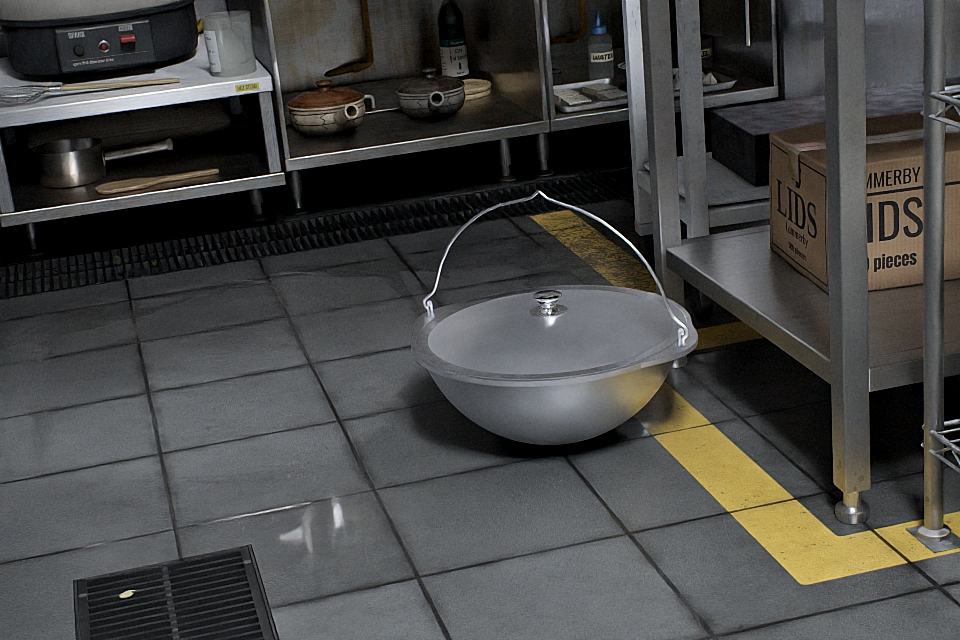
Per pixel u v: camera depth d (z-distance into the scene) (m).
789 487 2.296
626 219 3.694
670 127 2.643
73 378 3.019
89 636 2.077
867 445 2.140
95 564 2.271
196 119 4.053
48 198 3.691
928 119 1.926
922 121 2.541
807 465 2.359
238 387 2.890
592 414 2.365
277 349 3.066
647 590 2.052
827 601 1.985
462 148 4.545
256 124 4.188
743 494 2.288
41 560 2.300
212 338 3.164
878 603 1.970
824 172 2.341
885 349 2.169
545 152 4.136
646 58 2.616
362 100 3.909
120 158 3.838
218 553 2.276
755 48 4.042
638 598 2.035
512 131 3.834
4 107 3.554
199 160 3.927
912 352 2.150
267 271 3.568
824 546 2.120
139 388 2.934
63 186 3.773
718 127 3.188
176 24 3.844
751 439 2.465
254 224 3.965
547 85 3.832
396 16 4.502
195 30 3.943
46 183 3.786
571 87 4.141
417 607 2.066
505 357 2.371
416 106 3.957
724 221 2.953
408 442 2.579
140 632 2.075
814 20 3.928
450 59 4.346
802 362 2.235
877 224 2.360
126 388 2.940
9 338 3.285
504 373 2.338
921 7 3.992
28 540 2.367
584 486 2.362
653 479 2.363
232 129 4.250
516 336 2.419
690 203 2.929
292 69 4.471
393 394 2.786
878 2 3.958
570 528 2.237
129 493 2.493
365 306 3.266
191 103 4.081
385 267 3.512
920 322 2.254
